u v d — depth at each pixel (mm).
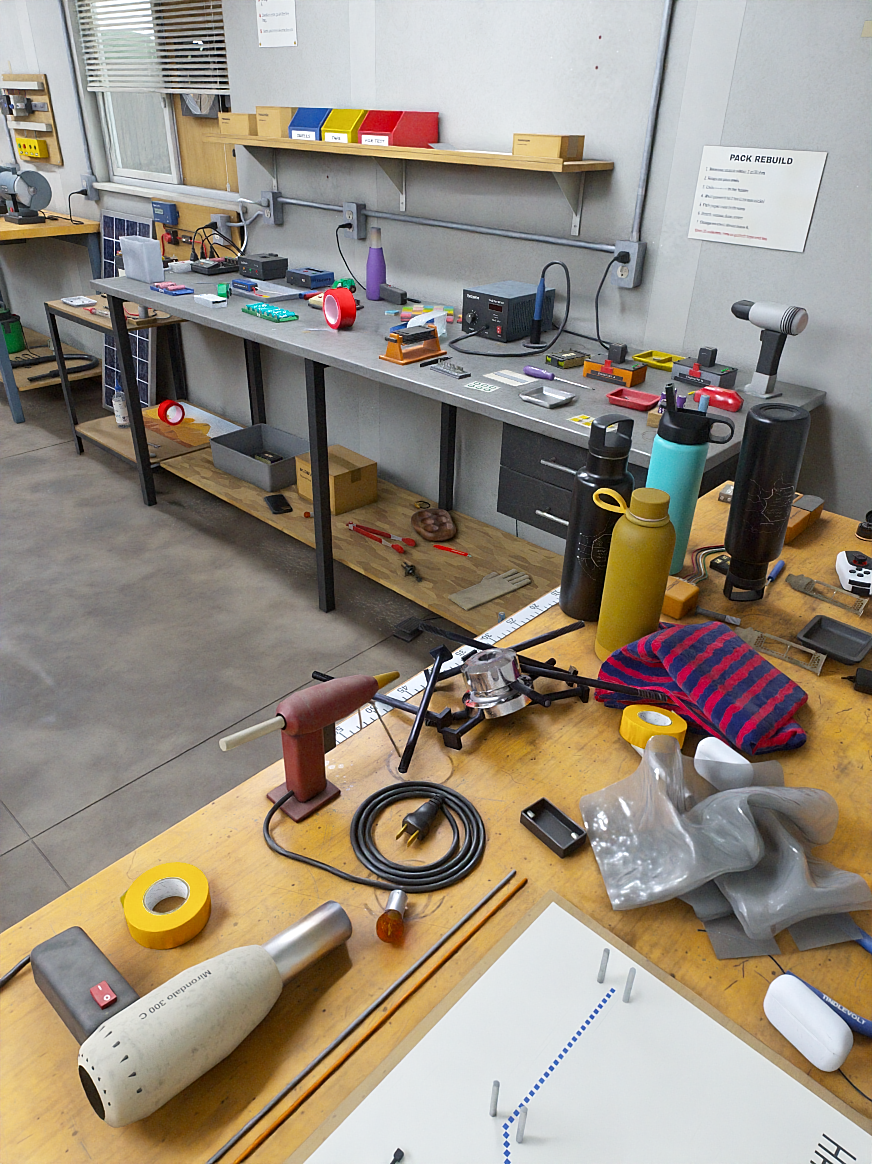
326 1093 539
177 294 2695
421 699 899
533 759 821
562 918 647
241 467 3121
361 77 2601
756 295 2002
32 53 3935
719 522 1309
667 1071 546
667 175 2045
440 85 2408
